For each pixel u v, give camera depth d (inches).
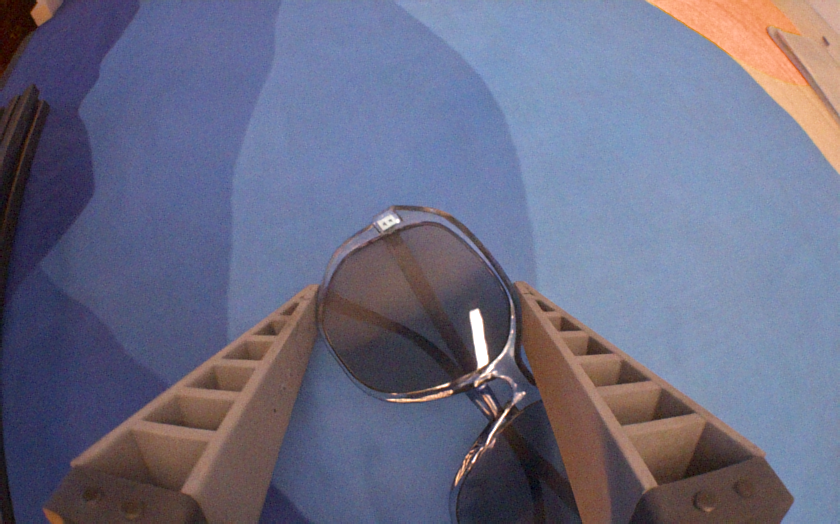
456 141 7.80
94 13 12.07
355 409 5.92
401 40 9.16
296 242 7.05
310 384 6.08
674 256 6.69
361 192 7.40
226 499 2.56
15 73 11.26
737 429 5.37
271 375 3.82
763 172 7.46
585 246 6.83
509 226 7.03
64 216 7.63
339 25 9.56
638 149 7.67
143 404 5.94
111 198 7.71
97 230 7.40
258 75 8.91
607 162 7.54
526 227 7.01
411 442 5.70
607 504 2.58
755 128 8.03
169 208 7.49
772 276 6.43
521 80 8.48
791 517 4.49
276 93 8.59
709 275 6.51
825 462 4.77
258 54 9.27
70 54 10.82
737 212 7.03
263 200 7.43
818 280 6.32
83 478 2.05
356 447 5.69
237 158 7.88
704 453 2.64
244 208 7.38
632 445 2.53
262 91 8.66
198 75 9.14
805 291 6.24
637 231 6.92
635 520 2.14
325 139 7.94
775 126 8.10
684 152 7.65
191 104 8.69
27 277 7.03
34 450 5.47
